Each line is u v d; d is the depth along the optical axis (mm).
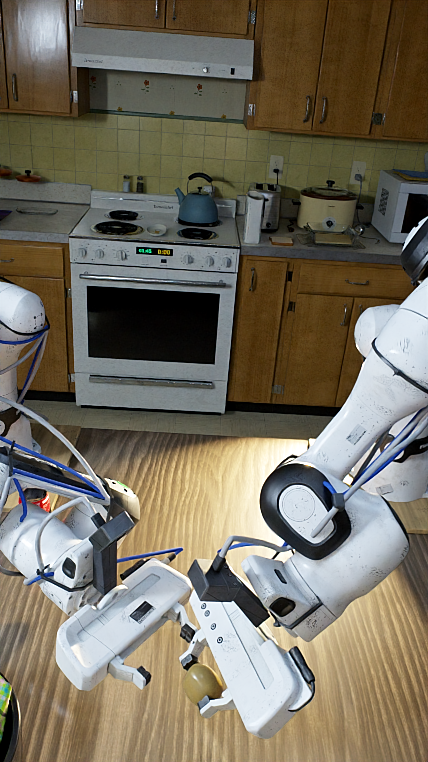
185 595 863
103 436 1421
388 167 3256
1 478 864
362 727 834
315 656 930
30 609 971
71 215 3081
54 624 949
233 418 3241
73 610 843
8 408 1207
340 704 862
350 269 2863
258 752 794
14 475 865
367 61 2727
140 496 1237
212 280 2856
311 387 3140
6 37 2674
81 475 925
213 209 3074
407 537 723
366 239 3055
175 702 848
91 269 2827
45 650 907
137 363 3044
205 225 3229
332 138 3189
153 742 797
